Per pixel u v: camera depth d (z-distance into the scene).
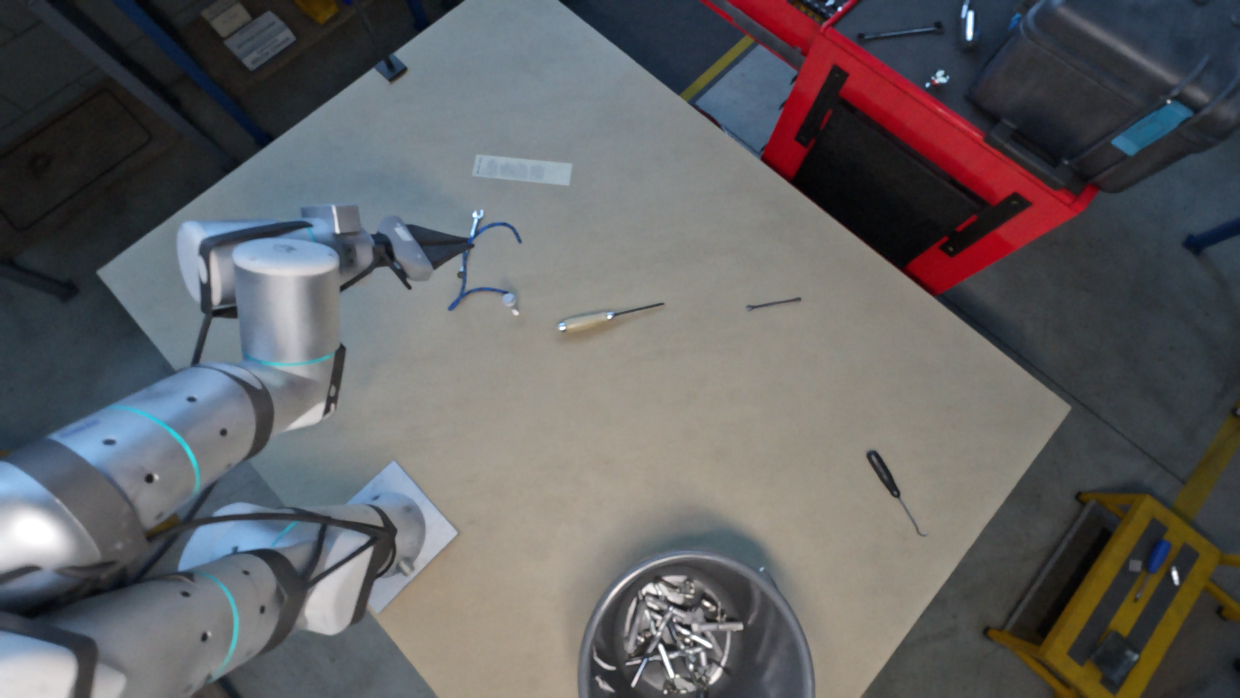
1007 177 0.970
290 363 0.573
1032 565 1.704
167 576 0.445
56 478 0.360
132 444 0.407
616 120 1.294
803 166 1.291
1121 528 1.525
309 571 0.563
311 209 0.682
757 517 1.036
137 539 0.399
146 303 1.157
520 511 1.038
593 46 1.358
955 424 1.088
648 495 1.047
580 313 1.154
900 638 0.977
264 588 0.505
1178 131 0.764
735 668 0.945
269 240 0.576
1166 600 1.458
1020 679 1.613
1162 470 1.790
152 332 1.139
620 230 1.211
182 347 1.129
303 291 0.547
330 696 1.595
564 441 1.076
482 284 1.172
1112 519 1.660
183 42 2.010
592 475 1.057
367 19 1.185
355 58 2.262
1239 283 1.983
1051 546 1.721
